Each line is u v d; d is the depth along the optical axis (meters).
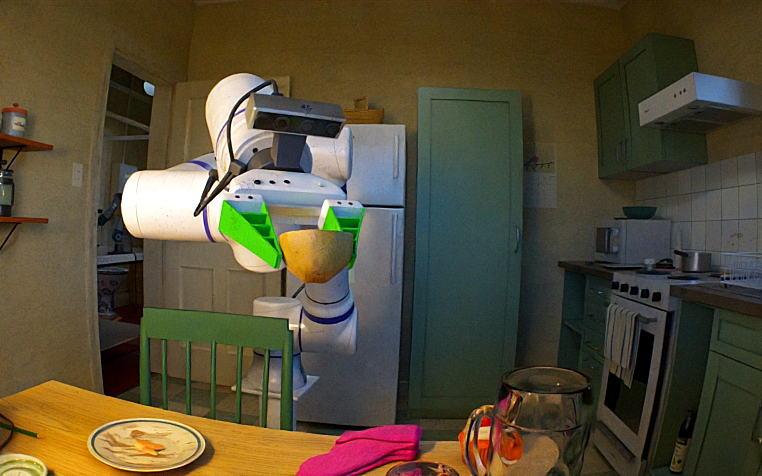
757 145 1.487
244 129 0.475
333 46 3.128
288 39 3.169
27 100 1.674
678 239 2.069
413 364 2.530
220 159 0.497
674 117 1.735
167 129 3.120
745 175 1.585
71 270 2.049
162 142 3.133
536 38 2.964
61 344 1.926
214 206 0.600
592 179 2.883
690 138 1.947
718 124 1.699
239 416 1.050
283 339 1.074
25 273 1.705
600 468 1.735
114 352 3.375
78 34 1.974
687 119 1.711
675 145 1.958
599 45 2.906
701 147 1.937
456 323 2.521
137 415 0.735
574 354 2.824
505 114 2.536
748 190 1.562
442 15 3.048
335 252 0.356
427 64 3.046
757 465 0.748
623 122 2.434
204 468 0.585
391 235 2.370
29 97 1.685
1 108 1.514
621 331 1.670
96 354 2.201
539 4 2.969
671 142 1.962
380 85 3.078
